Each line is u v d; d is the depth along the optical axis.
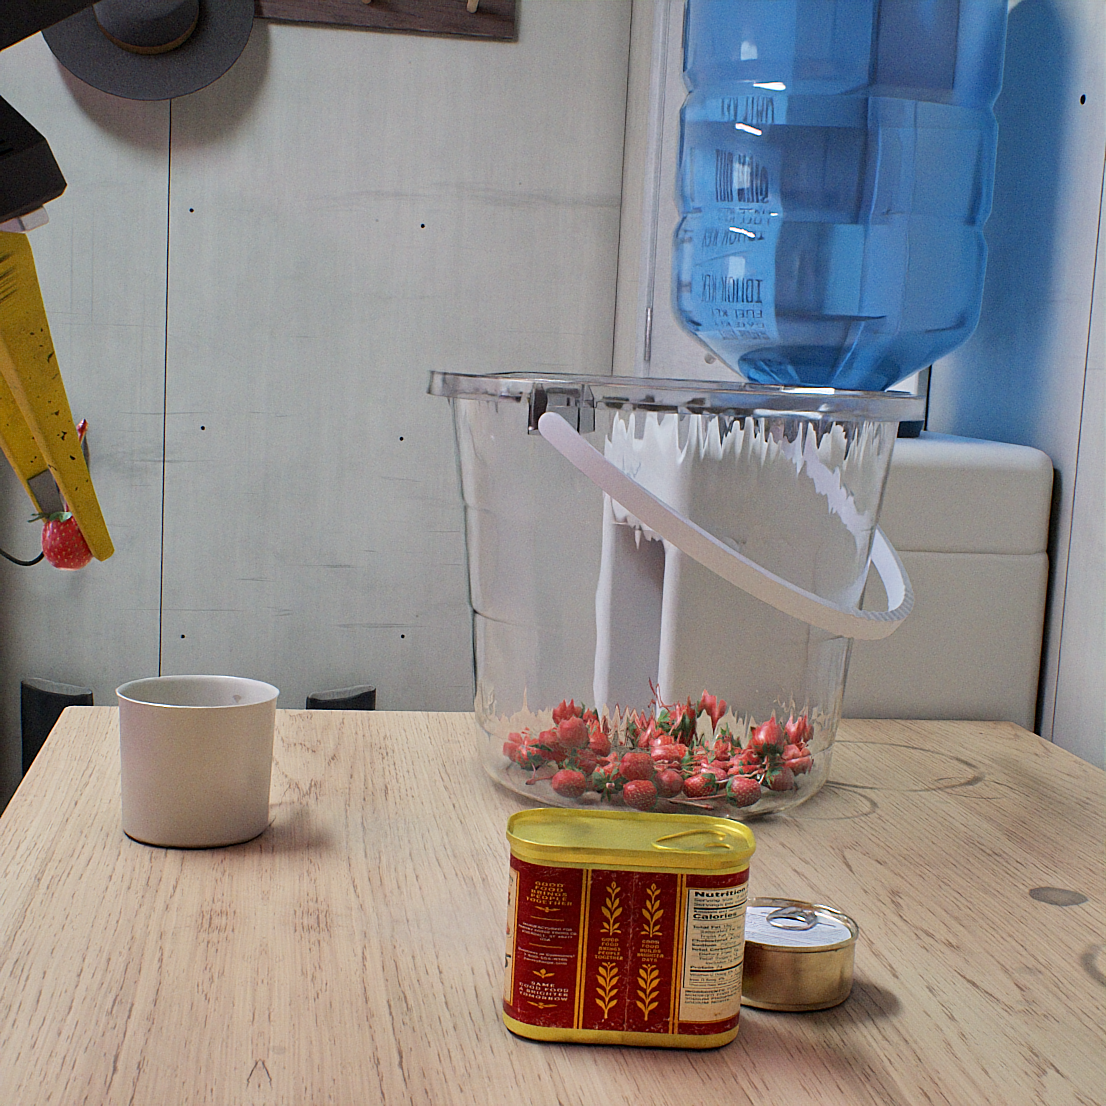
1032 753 1.291
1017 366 1.491
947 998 0.781
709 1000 0.702
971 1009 0.769
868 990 0.786
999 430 1.525
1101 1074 0.705
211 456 3.224
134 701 0.934
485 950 0.811
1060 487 1.402
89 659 3.242
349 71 3.165
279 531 3.265
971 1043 0.730
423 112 3.196
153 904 0.852
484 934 0.833
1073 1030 0.751
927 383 1.690
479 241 3.247
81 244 3.133
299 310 3.212
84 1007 0.719
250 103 3.145
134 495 3.212
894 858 0.998
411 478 3.290
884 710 1.398
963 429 1.605
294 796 1.064
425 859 0.949
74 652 3.235
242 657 3.287
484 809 1.057
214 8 3.051
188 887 0.880
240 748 0.944
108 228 3.136
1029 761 1.264
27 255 0.560
